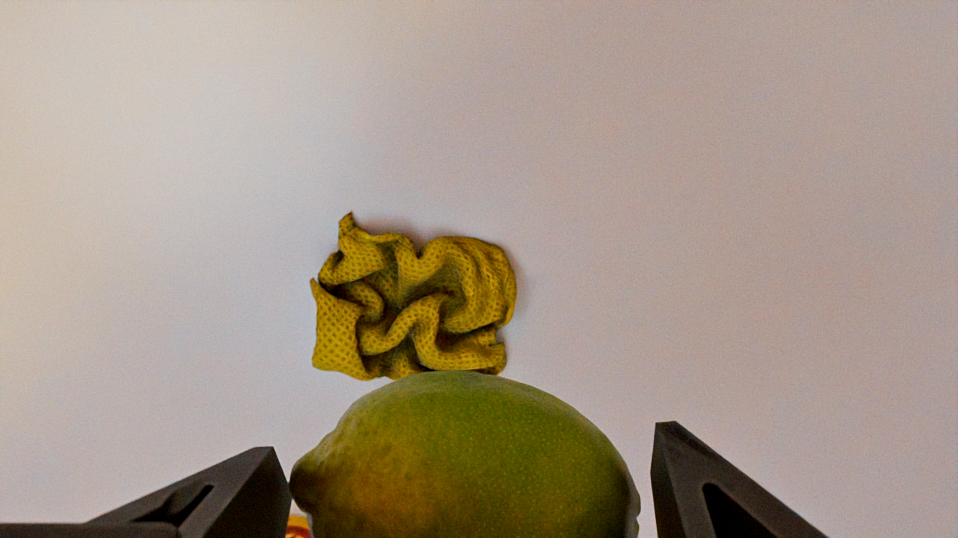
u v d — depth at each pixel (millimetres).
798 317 403
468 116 362
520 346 396
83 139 351
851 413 422
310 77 352
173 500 122
